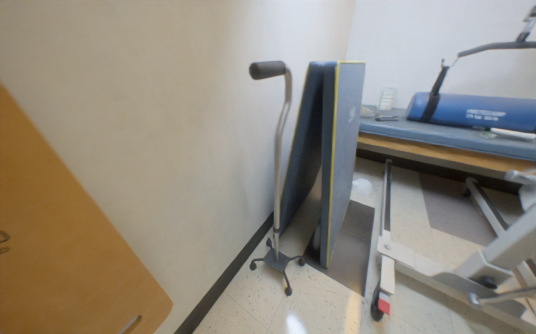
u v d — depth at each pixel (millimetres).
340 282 768
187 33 338
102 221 242
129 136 303
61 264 217
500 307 569
